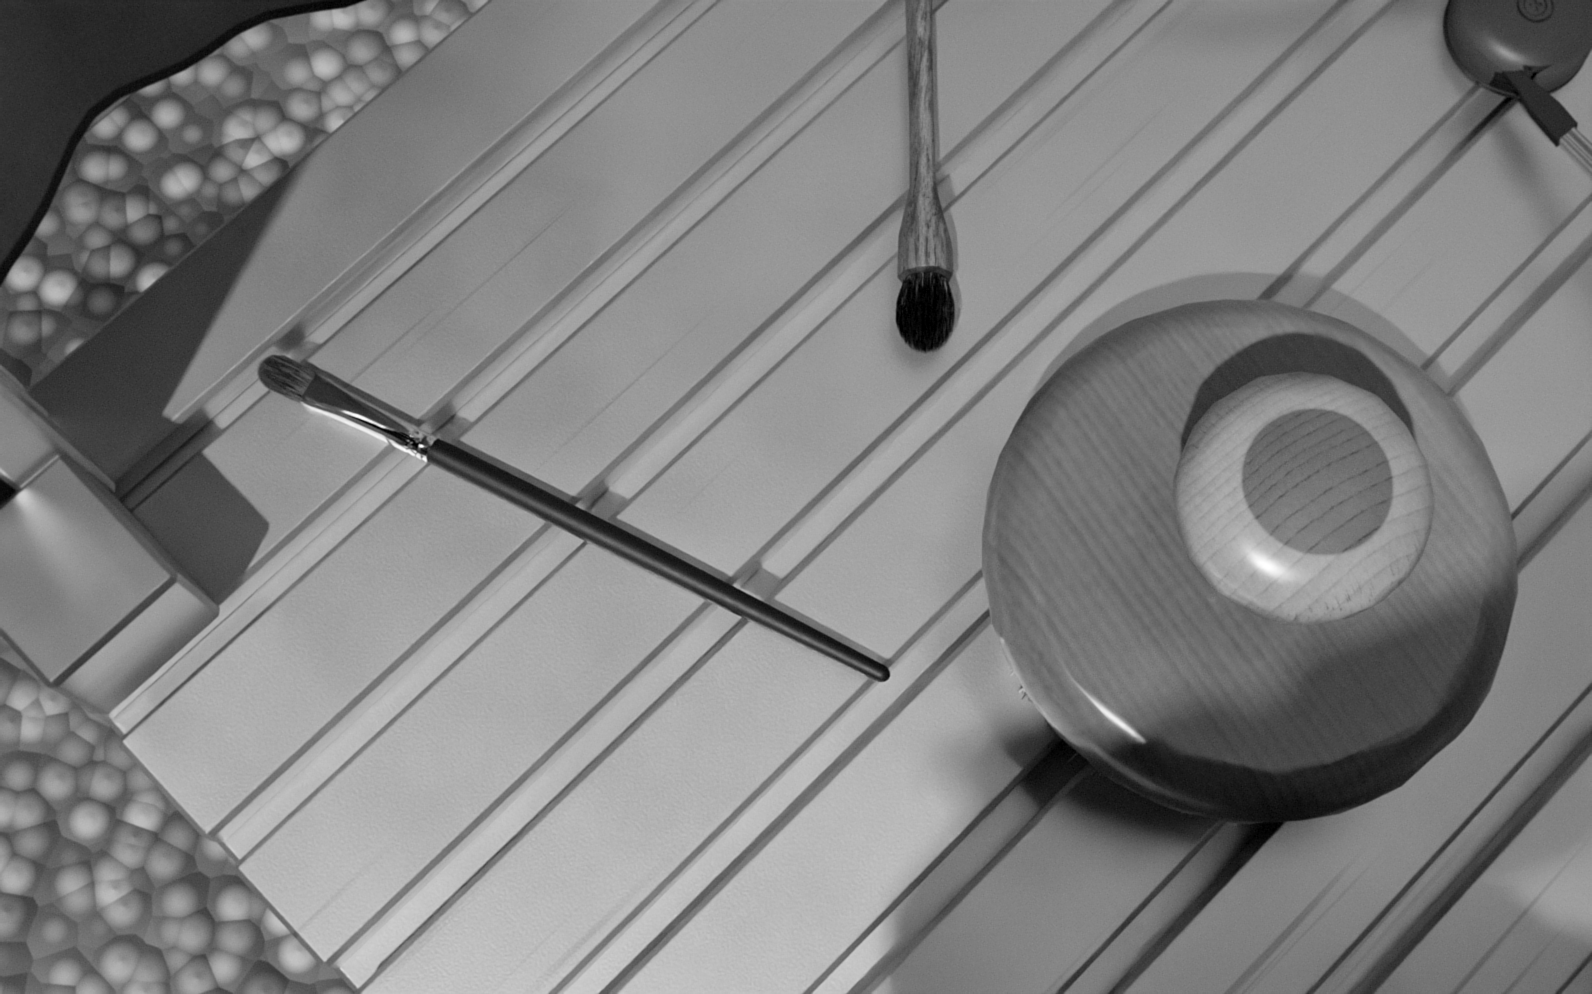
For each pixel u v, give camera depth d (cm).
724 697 45.2
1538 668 45.9
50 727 115.6
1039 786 46.1
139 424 46.3
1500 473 47.0
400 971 43.5
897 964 43.9
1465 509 42.2
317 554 46.9
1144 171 48.6
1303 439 37.7
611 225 47.8
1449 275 48.2
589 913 43.9
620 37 49.1
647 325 47.3
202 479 46.0
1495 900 44.6
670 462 46.6
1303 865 44.6
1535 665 45.9
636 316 47.3
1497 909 44.5
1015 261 48.0
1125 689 41.0
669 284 47.5
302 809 44.3
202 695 44.8
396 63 126.4
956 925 44.1
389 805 44.3
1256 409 38.0
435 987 43.4
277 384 46.2
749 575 46.7
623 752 44.8
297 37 126.7
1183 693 41.0
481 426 46.5
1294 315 43.3
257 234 47.5
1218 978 44.0
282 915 43.7
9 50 43.4
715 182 49.5
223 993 112.3
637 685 46.4
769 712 45.1
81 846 114.0
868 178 48.4
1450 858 46.0
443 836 44.2
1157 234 48.2
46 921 112.9
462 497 46.1
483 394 48.0
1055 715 41.6
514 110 48.5
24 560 41.7
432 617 45.4
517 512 46.1
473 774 44.6
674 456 47.8
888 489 46.5
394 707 46.1
